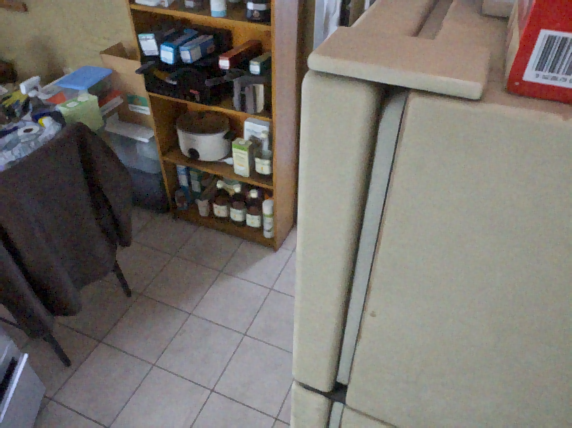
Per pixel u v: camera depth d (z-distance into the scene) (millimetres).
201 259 2501
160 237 2632
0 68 2858
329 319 495
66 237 1661
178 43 1984
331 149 354
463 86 285
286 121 2118
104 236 1849
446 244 366
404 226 372
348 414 612
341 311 482
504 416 476
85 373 1969
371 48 325
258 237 2541
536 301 365
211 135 2299
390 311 445
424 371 483
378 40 338
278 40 1781
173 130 2483
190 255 2524
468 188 327
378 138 345
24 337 2104
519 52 279
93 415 1829
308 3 1934
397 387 523
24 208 1427
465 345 432
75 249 1721
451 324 422
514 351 410
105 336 2114
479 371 447
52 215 1564
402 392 525
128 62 2235
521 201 316
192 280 2384
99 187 1747
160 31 2010
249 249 2566
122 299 2281
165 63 2005
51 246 1575
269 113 1997
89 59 2653
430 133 312
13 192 1381
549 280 348
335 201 386
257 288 2348
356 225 399
